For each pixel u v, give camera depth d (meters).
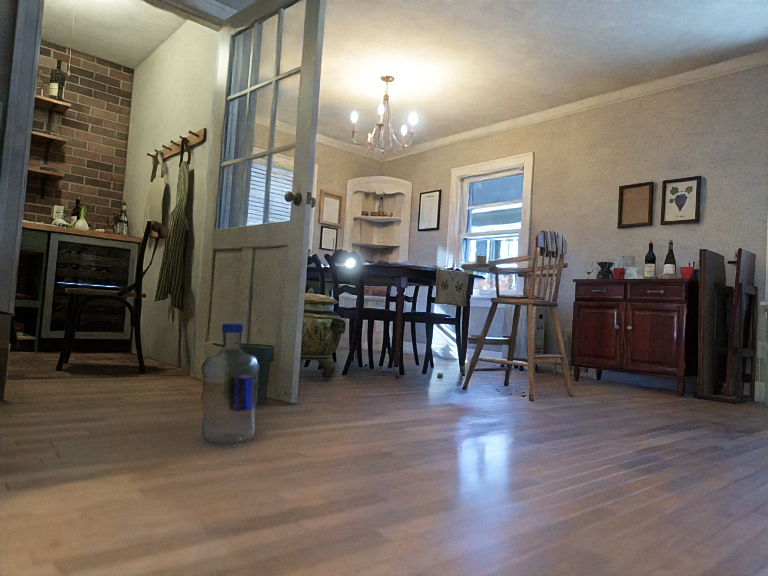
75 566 0.846
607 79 4.448
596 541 1.082
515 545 1.037
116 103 4.752
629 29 3.691
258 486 1.283
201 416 2.036
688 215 4.180
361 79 4.752
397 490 1.319
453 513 1.187
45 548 0.901
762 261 3.809
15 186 2.483
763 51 3.849
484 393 3.220
